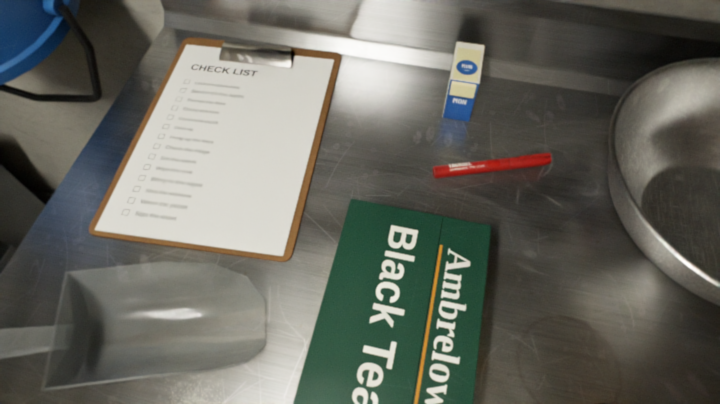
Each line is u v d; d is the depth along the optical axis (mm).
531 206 542
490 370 450
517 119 608
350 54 670
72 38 856
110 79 932
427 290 415
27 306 485
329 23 651
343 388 374
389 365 383
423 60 656
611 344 462
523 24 587
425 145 588
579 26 573
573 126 602
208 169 565
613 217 534
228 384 445
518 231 526
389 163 574
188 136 591
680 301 484
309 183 556
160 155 576
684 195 545
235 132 594
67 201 549
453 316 403
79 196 552
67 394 441
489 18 591
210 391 442
